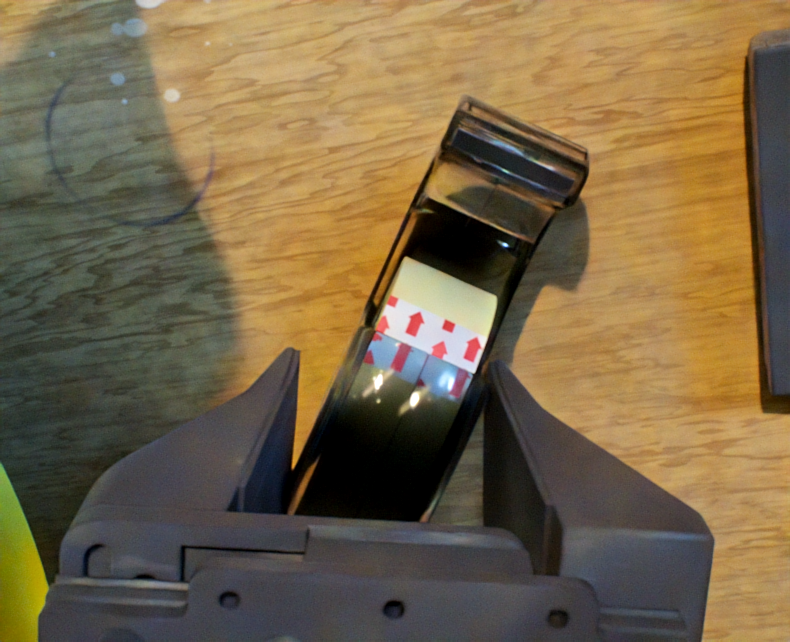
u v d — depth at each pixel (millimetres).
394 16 279
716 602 326
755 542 318
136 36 289
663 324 299
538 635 172
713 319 296
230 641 172
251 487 202
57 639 172
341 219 299
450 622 172
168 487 192
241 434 214
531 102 283
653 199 287
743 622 327
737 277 292
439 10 277
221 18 284
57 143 301
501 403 239
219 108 293
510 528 224
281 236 303
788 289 274
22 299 318
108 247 310
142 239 308
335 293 307
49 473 337
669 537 188
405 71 284
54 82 295
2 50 294
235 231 304
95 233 309
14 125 301
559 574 190
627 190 287
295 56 286
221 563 171
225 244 305
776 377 283
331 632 172
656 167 284
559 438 221
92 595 175
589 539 188
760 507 314
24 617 299
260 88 289
